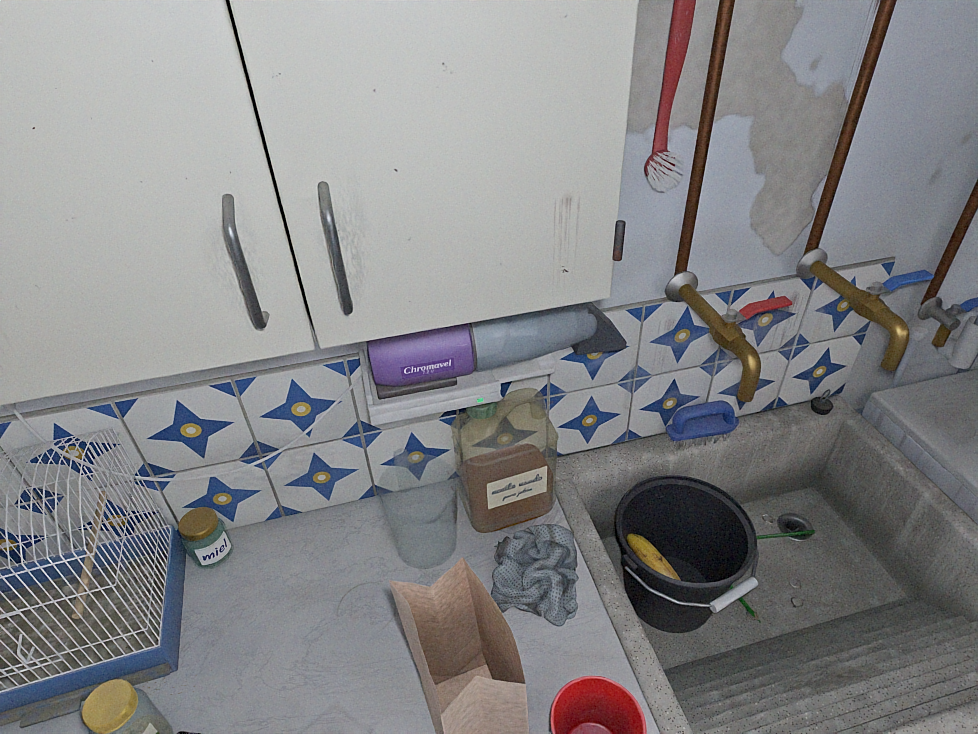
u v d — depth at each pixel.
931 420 1.218
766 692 0.946
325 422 0.981
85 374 0.551
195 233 0.503
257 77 0.449
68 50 0.411
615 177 0.569
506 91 0.499
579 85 0.511
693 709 0.931
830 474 1.305
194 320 0.547
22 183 0.450
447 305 0.605
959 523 1.032
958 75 0.914
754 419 1.235
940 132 0.967
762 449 1.226
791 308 1.097
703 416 1.145
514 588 0.934
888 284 0.904
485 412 0.919
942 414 1.230
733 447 1.197
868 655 0.984
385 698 0.843
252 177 0.488
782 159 0.920
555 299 0.634
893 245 1.085
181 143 0.461
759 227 0.984
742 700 0.938
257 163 0.483
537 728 0.808
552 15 0.474
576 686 0.763
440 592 0.682
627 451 1.180
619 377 1.088
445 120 0.500
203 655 0.898
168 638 0.874
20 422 0.845
